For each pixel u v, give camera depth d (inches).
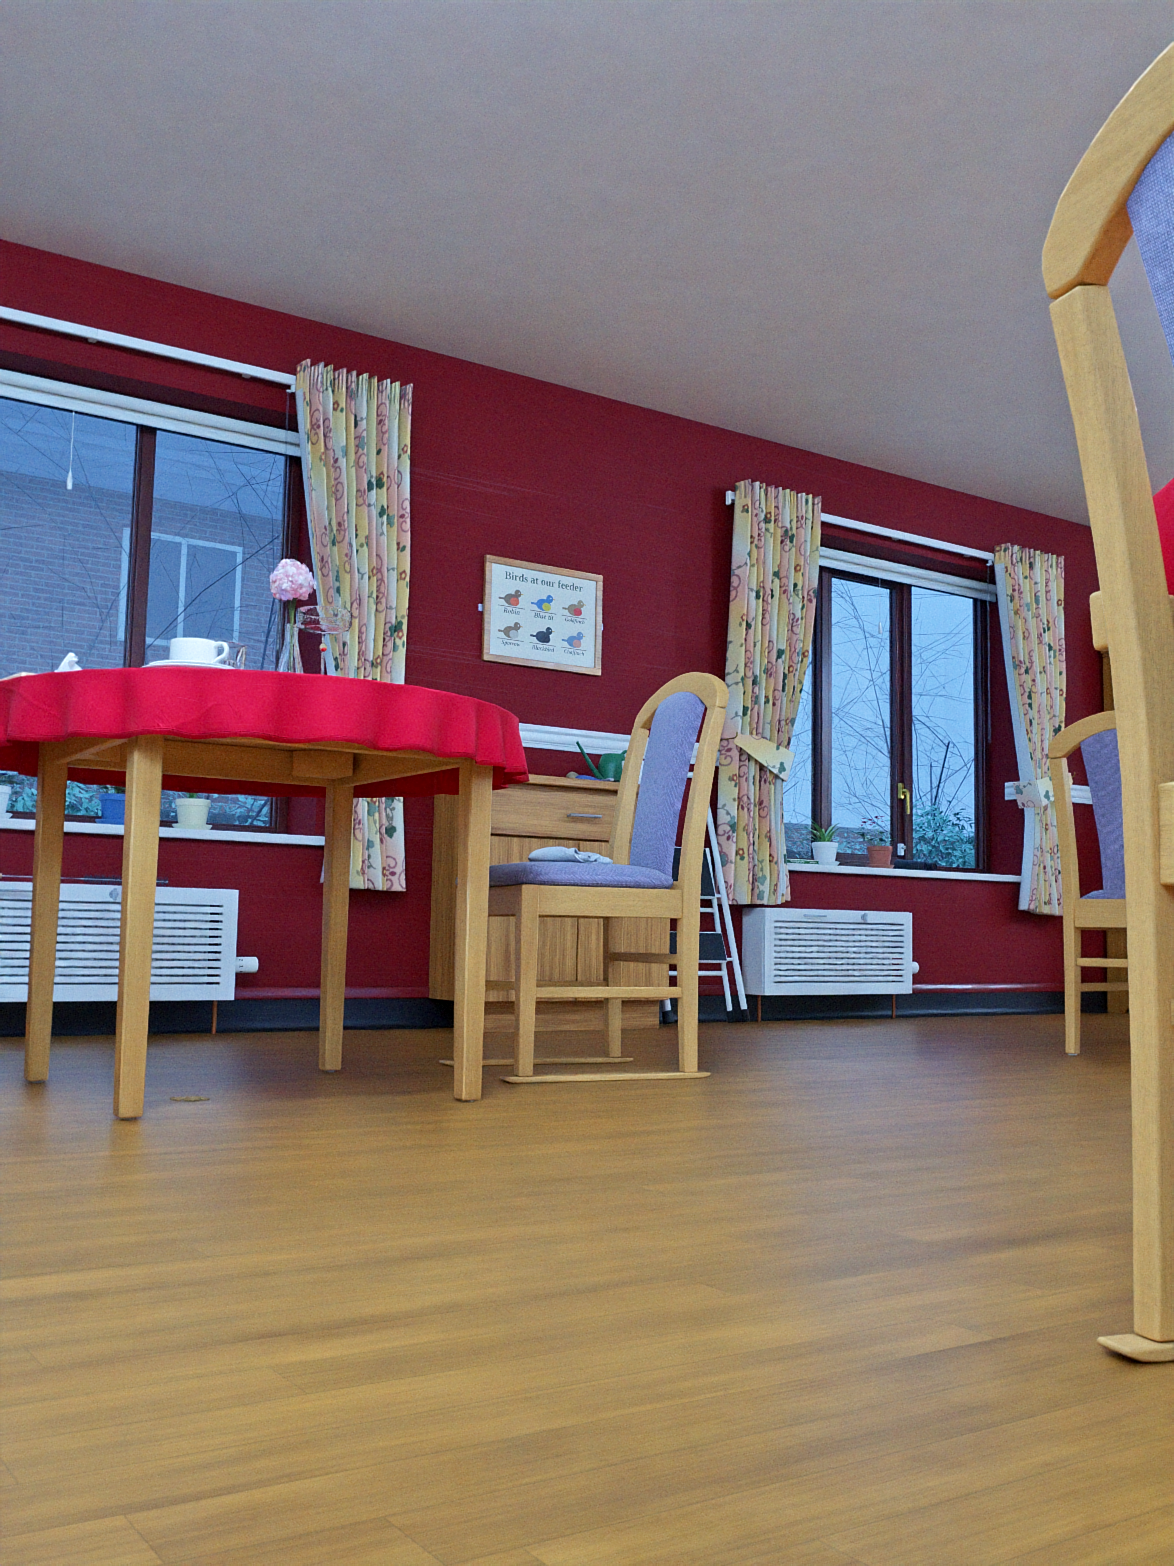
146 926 96.85
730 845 219.91
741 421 227.56
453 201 160.38
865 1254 59.09
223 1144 85.84
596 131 145.76
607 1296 51.47
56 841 118.68
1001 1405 39.98
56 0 126.03
